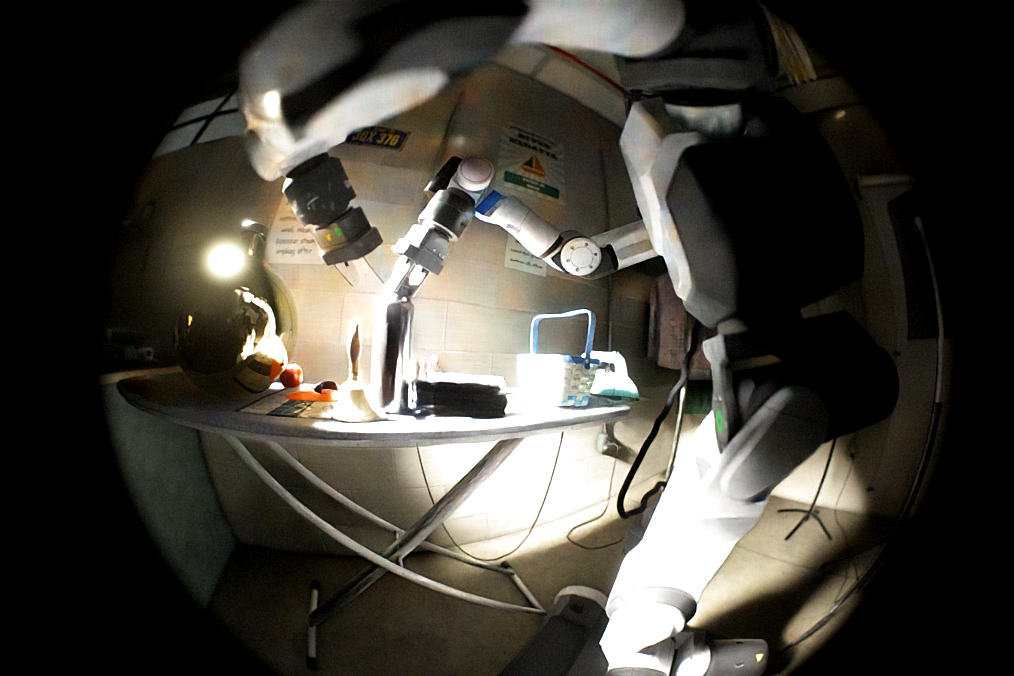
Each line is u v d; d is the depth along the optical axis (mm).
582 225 1301
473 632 445
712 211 171
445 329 951
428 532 476
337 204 221
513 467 1101
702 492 188
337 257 280
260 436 222
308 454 664
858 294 524
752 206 148
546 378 538
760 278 163
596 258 447
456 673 251
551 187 1195
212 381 189
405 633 373
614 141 1522
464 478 581
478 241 1009
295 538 560
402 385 404
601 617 433
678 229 216
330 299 727
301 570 460
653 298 1497
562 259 451
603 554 911
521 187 1104
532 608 535
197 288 153
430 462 913
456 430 371
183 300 135
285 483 592
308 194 186
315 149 161
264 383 293
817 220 113
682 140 159
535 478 1162
